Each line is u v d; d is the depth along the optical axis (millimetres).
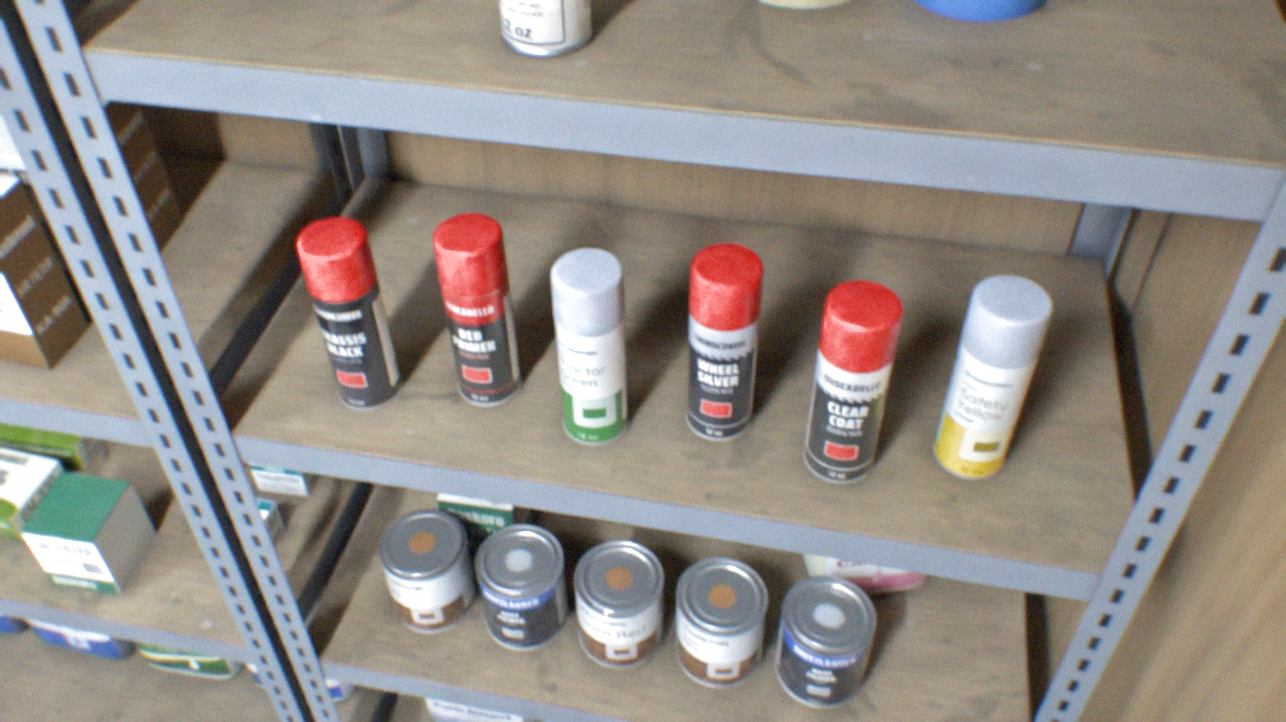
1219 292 1047
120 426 1162
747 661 1356
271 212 1394
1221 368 802
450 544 1399
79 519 1449
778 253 1312
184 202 1414
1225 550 946
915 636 1426
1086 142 714
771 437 1106
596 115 775
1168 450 866
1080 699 1113
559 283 979
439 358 1200
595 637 1371
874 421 1013
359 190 1423
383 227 1367
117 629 1486
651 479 1072
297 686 1512
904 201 1302
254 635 1407
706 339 1017
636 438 1110
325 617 1468
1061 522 1025
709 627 1309
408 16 859
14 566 1540
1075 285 1257
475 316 1061
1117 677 1199
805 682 1332
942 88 765
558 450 1101
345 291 1038
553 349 1205
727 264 990
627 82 782
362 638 1444
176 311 1013
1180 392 1121
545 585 1359
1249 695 856
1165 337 1194
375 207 1397
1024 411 1123
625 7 860
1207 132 719
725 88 773
